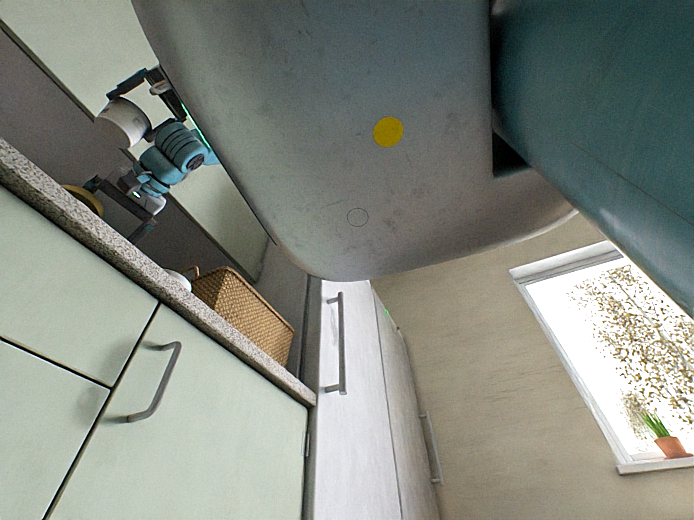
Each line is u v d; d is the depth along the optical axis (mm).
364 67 273
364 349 1236
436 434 1686
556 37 200
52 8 778
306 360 857
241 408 547
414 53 265
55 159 865
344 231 397
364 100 291
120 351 390
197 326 520
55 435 306
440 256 440
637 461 1374
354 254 426
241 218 1269
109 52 905
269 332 766
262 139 317
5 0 676
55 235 365
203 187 1104
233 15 248
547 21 209
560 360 1658
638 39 146
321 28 254
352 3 243
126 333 404
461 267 2358
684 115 128
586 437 1411
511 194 358
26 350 312
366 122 305
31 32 706
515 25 245
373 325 1487
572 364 1733
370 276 471
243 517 475
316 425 722
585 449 1386
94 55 851
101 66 861
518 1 244
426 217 383
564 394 1553
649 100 143
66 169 885
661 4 139
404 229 396
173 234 1050
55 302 343
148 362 418
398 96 289
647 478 1249
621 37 155
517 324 1887
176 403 436
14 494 268
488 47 260
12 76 726
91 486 318
